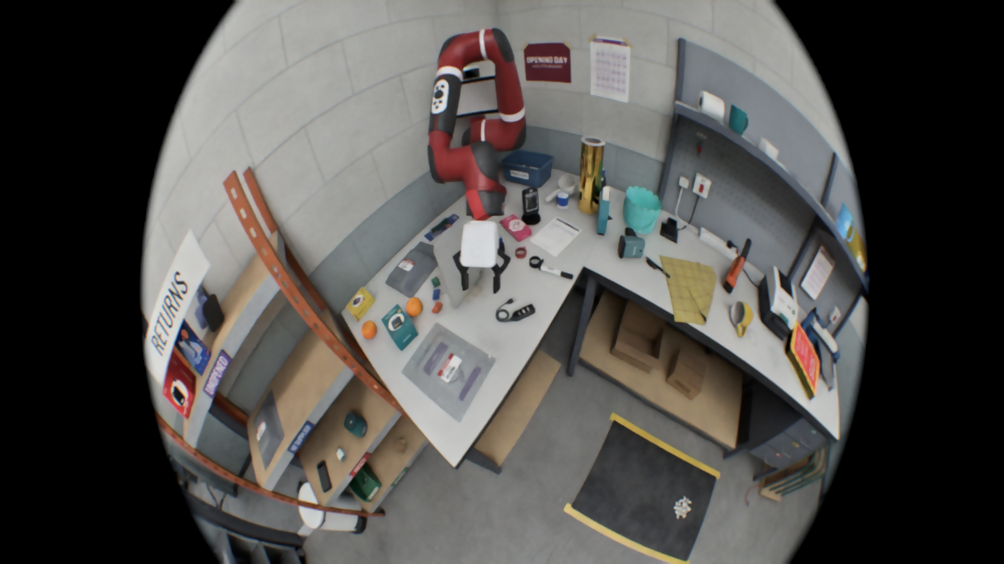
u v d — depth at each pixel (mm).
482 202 572
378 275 997
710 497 788
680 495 892
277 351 634
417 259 947
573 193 1142
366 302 864
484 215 585
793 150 284
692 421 1013
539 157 1312
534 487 1155
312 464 733
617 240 945
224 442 734
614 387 1444
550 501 1090
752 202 619
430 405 632
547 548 916
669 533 767
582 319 1118
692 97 607
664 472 1022
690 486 900
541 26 831
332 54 432
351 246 851
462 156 557
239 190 222
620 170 1123
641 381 1250
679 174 880
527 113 1265
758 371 473
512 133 860
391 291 923
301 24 257
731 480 779
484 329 767
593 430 1305
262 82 260
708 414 998
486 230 592
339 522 802
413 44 665
